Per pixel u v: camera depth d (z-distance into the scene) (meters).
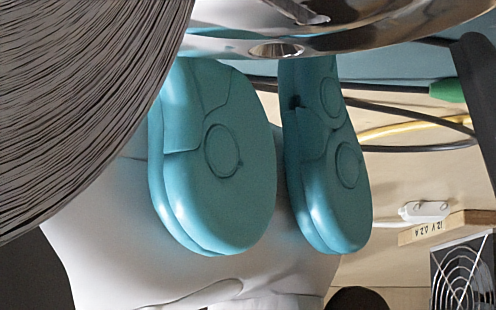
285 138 0.325
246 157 0.289
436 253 0.830
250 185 0.288
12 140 0.075
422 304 1.174
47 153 0.079
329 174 0.317
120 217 0.280
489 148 0.073
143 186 0.285
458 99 0.458
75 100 0.085
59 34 0.083
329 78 0.326
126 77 0.093
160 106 0.280
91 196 0.278
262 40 0.190
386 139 0.574
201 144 0.277
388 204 0.740
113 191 0.280
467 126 0.545
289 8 0.171
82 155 0.084
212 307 0.352
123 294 0.288
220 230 0.276
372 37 0.187
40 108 0.080
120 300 0.290
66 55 0.084
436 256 0.830
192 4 0.108
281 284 0.336
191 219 0.273
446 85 0.458
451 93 0.457
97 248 0.279
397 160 0.618
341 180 0.321
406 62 0.445
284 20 0.173
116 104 0.091
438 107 0.514
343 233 0.318
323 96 0.322
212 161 0.278
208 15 0.172
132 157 0.286
